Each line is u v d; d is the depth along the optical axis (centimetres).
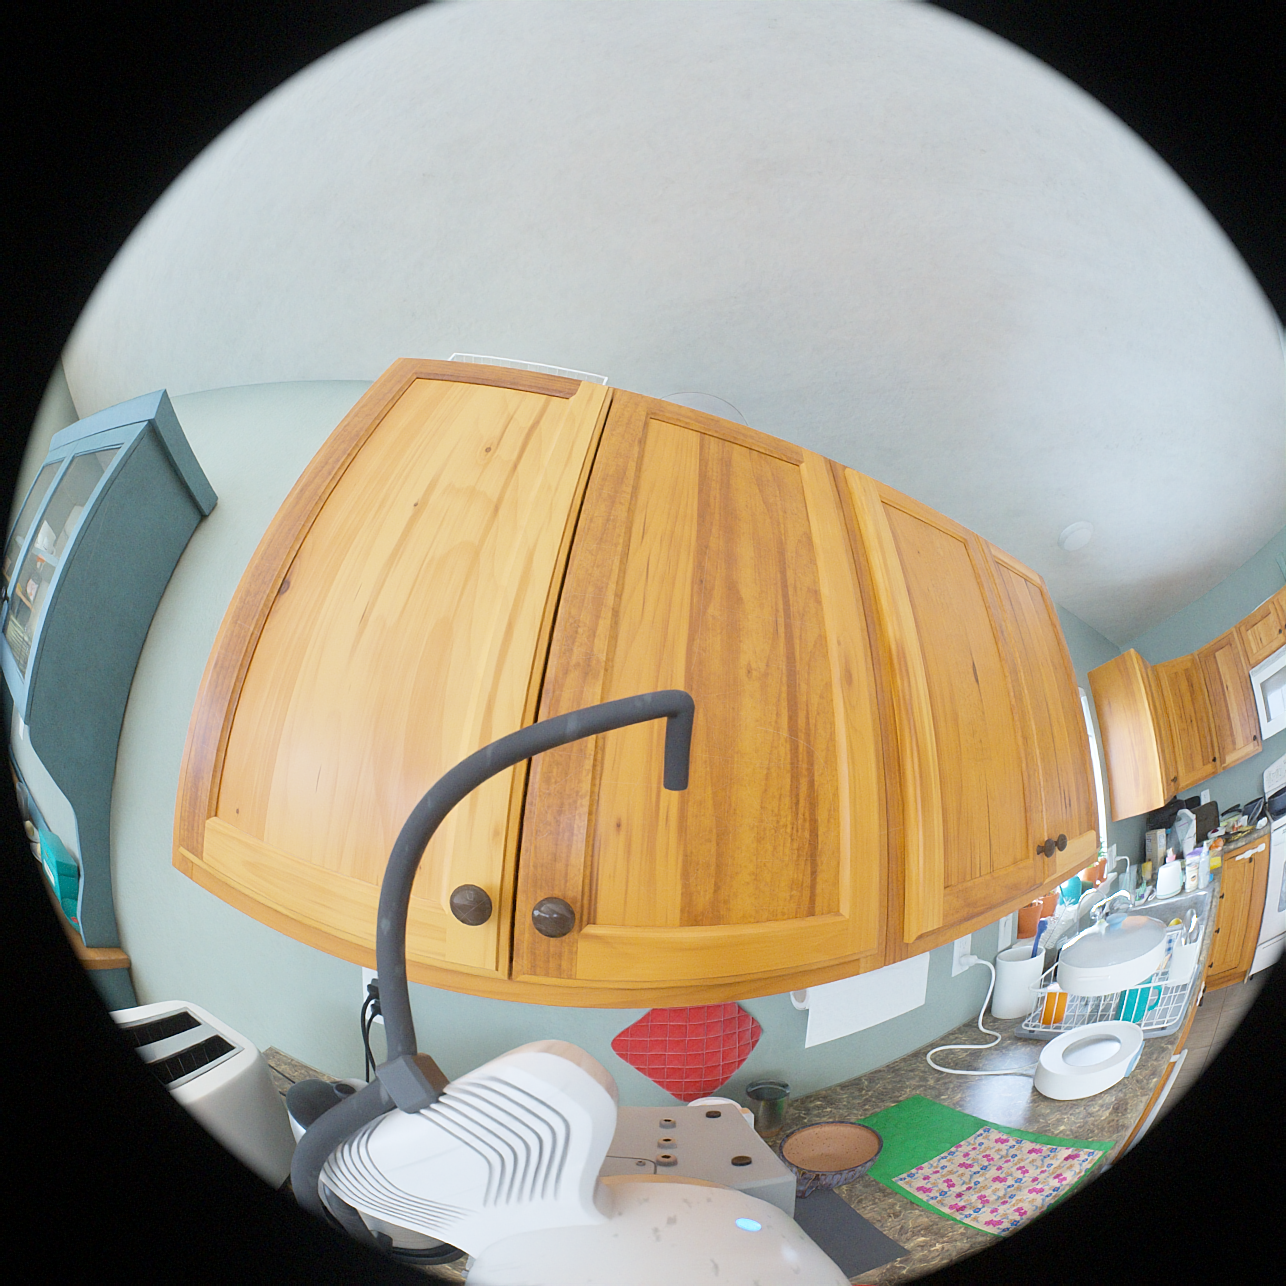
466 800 28.4
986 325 62.1
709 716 38.8
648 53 18.3
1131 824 118.6
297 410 71.0
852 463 109.5
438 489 39.6
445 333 74.8
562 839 29.6
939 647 54.4
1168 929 39.2
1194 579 110.9
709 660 41.3
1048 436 83.3
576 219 53.9
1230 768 78.5
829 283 64.3
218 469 56.5
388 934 5.6
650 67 21.8
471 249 56.4
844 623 48.4
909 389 84.4
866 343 75.8
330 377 77.5
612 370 88.9
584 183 46.4
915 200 41.3
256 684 25.2
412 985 39.3
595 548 41.7
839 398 91.0
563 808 30.7
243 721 23.4
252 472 60.5
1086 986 24.7
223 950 25.1
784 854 35.1
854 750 41.3
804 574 50.7
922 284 58.8
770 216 52.5
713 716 38.9
